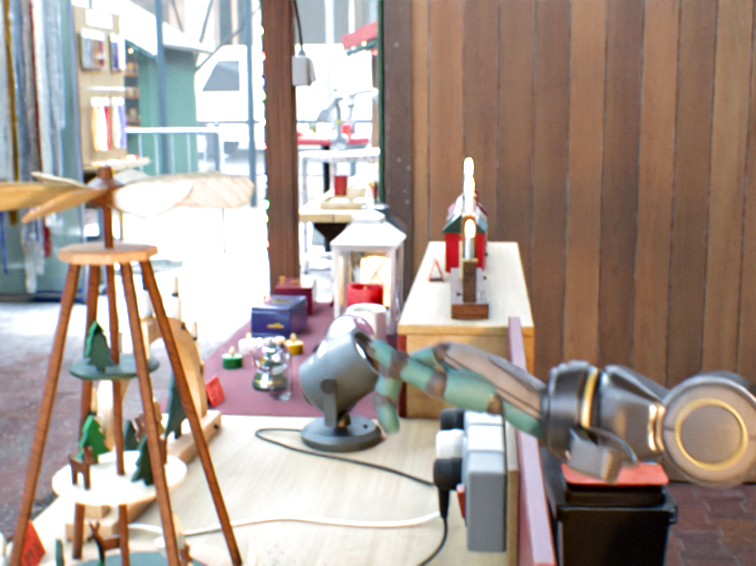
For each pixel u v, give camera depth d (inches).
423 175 137.75
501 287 72.88
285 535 45.70
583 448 22.35
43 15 246.52
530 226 137.29
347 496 50.10
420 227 138.95
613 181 135.04
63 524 47.10
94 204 33.67
